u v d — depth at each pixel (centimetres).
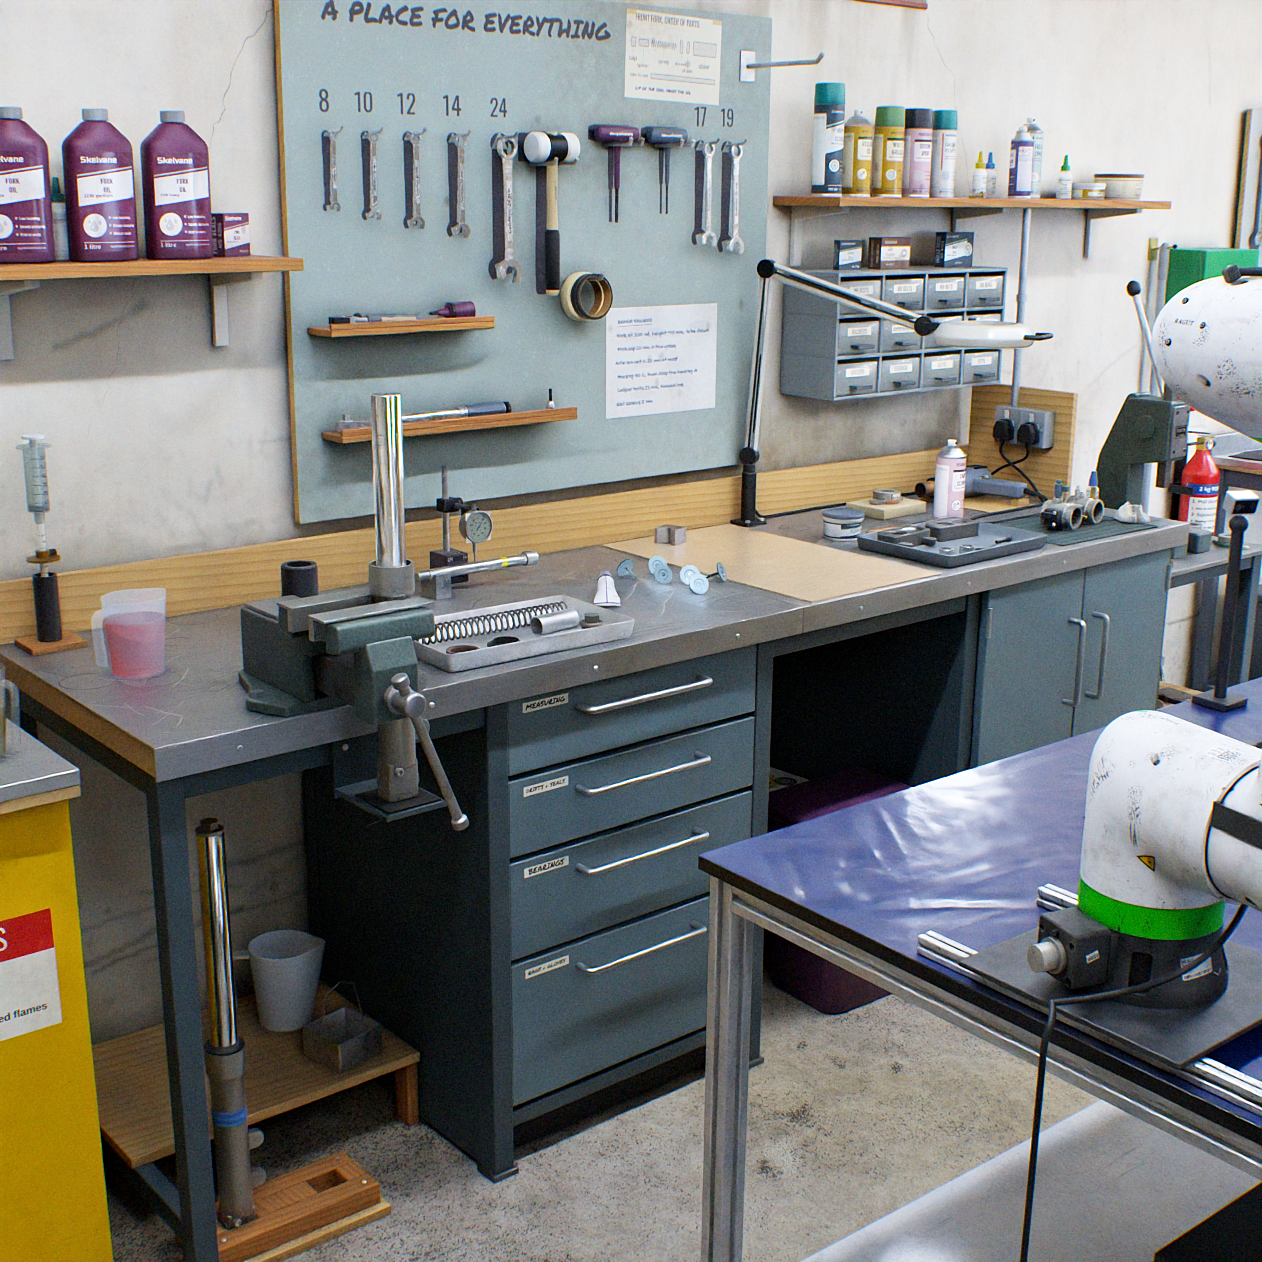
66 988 219.3
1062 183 400.9
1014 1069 309.0
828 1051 315.3
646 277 328.8
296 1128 287.6
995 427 390.6
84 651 256.7
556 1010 273.9
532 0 297.8
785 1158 280.1
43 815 212.1
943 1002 163.9
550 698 258.7
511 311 309.4
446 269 298.2
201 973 300.2
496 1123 270.3
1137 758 146.3
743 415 354.2
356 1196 260.0
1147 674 368.1
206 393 277.0
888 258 363.8
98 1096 269.4
